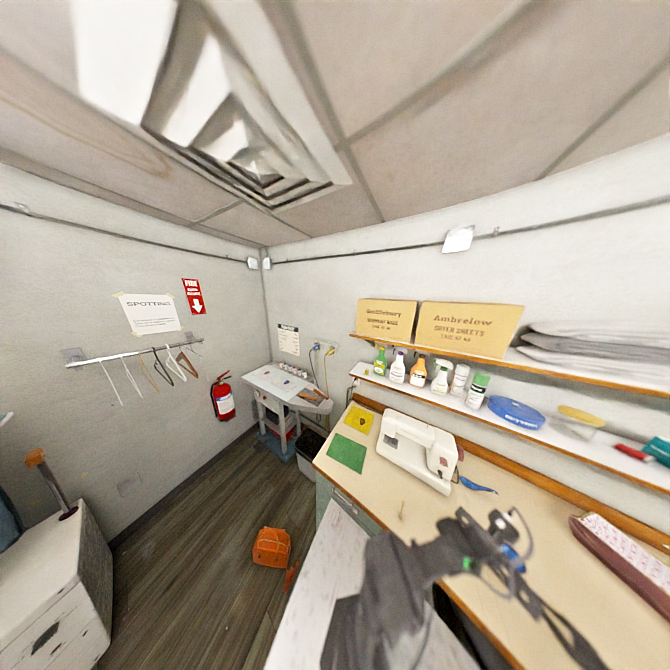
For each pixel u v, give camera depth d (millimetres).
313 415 1850
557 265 670
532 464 872
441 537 444
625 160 583
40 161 709
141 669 919
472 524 498
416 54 327
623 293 626
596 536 679
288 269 1490
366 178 600
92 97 441
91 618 868
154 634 972
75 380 928
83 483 1035
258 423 2046
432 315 724
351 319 1246
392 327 836
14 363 820
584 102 433
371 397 1326
